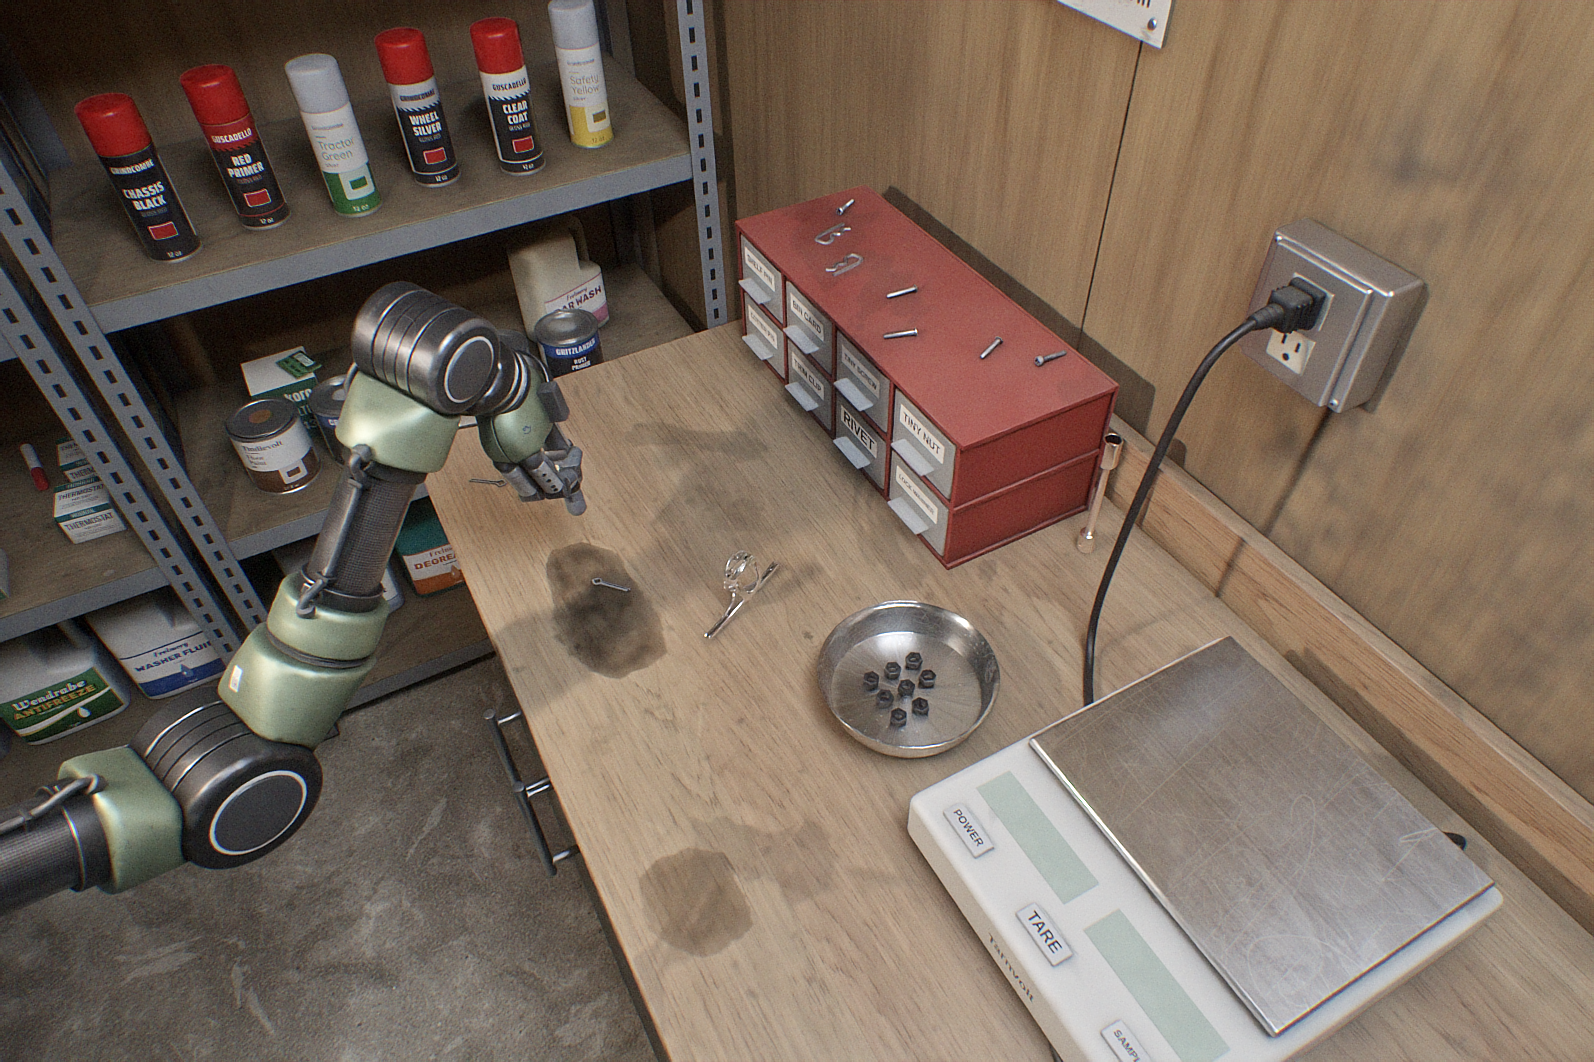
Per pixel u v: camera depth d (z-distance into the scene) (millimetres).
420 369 682
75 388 1344
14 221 1197
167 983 1640
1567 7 563
